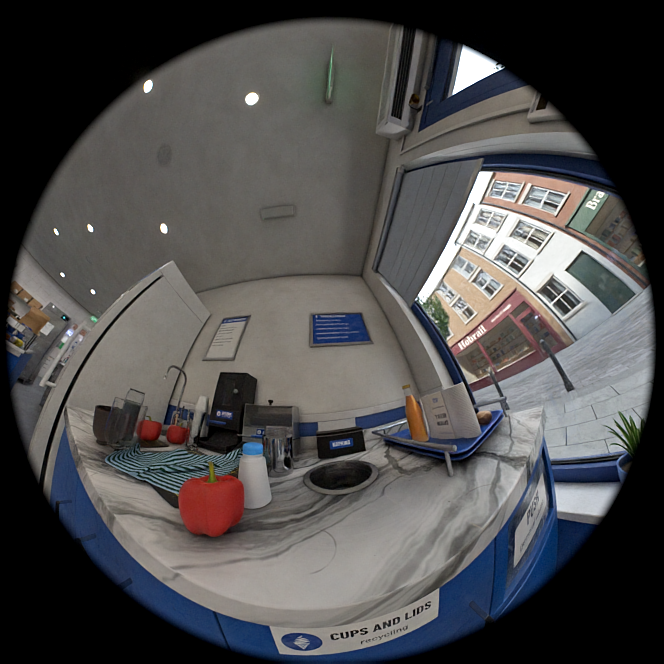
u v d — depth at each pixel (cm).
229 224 70.6
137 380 21.9
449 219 29.0
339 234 101.8
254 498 8.5
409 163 26.6
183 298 57.1
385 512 6.9
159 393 34.6
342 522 6.5
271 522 5.7
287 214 75.4
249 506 7.3
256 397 56.4
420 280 60.8
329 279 134.0
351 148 32.6
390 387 64.8
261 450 15.0
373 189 62.7
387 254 88.8
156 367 35.6
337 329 87.6
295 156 36.1
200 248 76.9
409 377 68.7
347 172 50.8
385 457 24.9
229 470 15.8
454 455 12.7
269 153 29.7
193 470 10.1
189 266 86.5
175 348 52.0
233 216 65.8
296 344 78.5
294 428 40.4
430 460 15.5
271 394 58.6
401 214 57.2
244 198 55.9
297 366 69.6
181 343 57.7
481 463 6.8
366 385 65.3
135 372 21.4
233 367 64.7
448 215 28.4
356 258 126.4
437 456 13.9
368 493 11.8
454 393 20.3
